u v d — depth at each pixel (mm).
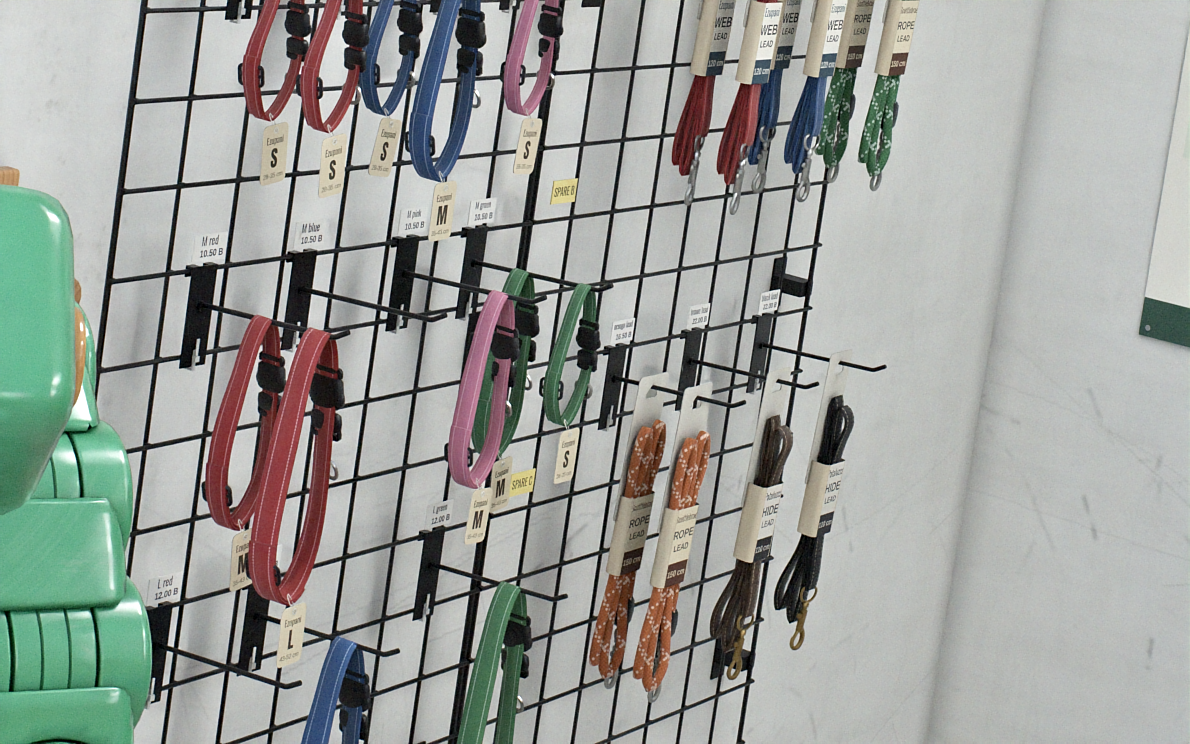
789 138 3266
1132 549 4027
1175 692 3999
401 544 3032
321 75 2784
